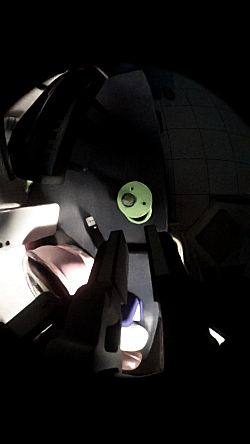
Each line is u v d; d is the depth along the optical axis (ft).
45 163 0.336
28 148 0.266
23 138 0.415
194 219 2.953
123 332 0.516
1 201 0.636
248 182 2.072
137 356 0.550
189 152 2.679
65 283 0.384
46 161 0.333
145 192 0.438
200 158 2.593
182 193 2.973
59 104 0.257
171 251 0.167
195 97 2.038
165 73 2.003
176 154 2.831
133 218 0.516
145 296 0.558
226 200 1.774
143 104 0.397
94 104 0.358
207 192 2.696
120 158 0.491
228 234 1.962
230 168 2.272
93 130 0.414
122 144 0.476
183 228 3.108
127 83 0.385
